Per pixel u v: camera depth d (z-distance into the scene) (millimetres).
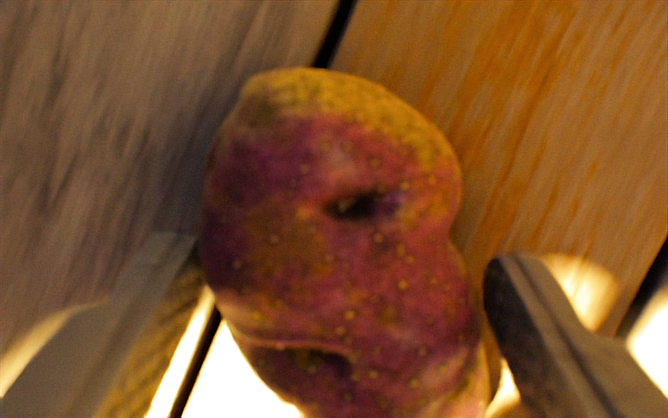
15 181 118
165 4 114
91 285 122
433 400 81
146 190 119
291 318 74
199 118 117
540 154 121
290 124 72
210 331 143
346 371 80
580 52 118
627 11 117
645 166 122
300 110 74
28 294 122
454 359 80
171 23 114
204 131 118
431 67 117
